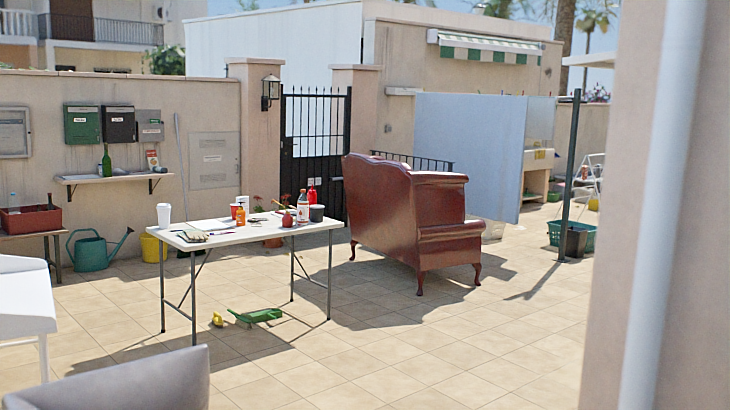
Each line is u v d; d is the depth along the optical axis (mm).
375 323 4449
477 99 6662
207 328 4255
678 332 1563
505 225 7848
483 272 5788
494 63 9003
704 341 1517
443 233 5025
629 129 1610
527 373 3742
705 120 1467
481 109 6633
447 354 3971
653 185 1458
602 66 3046
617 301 1681
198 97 6068
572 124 6025
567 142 10667
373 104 7390
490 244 6851
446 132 7045
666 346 1590
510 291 5265
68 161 5373
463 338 4235
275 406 3259
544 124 6512
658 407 1621
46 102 5182
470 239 5265
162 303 4114
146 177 5549
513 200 6426
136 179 5493
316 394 3400
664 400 1607
